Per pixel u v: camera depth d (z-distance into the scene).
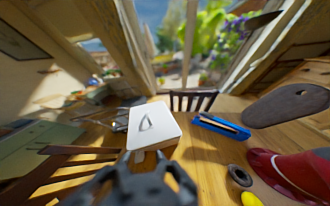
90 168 0.924
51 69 1.246
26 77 1.044
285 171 0.252
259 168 0.323
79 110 1.612
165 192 0.072
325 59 0.853
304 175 0.216
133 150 0.210
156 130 0.251
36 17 1.052
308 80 0.974
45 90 1.195
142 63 1.476
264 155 0.335
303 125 1.016
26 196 0.202
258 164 0.326
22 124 0.840
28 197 0.204
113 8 0.831
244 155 0.372
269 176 0.298
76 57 1.514
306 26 0.786
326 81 0.858
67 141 1.119
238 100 1.604
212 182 0.313
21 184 0.198
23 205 0.199
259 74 1.279
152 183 0.074
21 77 1.011
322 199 0.208
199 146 0.430
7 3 0.929
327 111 0.858
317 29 0.864
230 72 1.559
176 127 0.251
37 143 0.878
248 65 1.279
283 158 0.269
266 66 1.164
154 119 0.293
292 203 0.253
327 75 0.852
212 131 0.494
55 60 1.296
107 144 1.155
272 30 0.909
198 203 0.071
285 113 0.308
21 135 0.790
